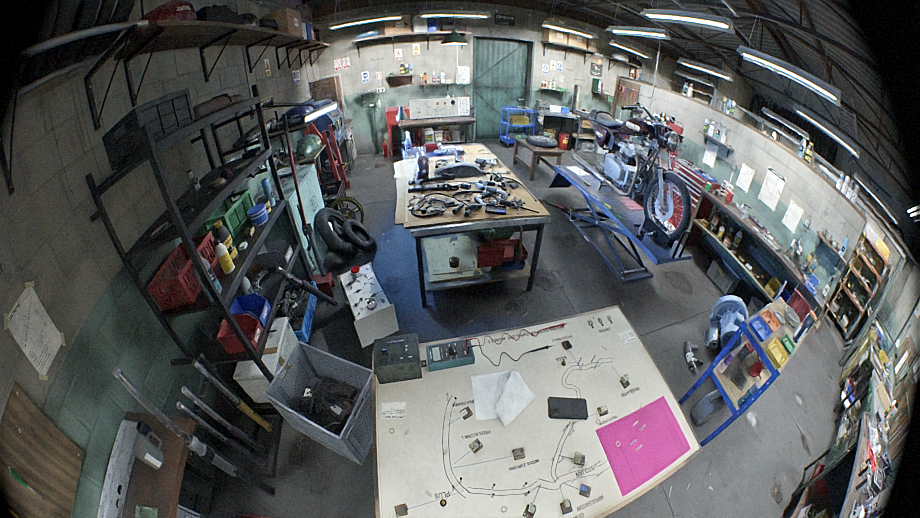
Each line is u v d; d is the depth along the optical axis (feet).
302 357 5.406
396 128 18.381
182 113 2.470
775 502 2.434
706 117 7.884
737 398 3.529
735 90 9.571
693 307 7.410
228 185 3.637
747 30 5.459
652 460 2.307
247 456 4.138
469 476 2.477
